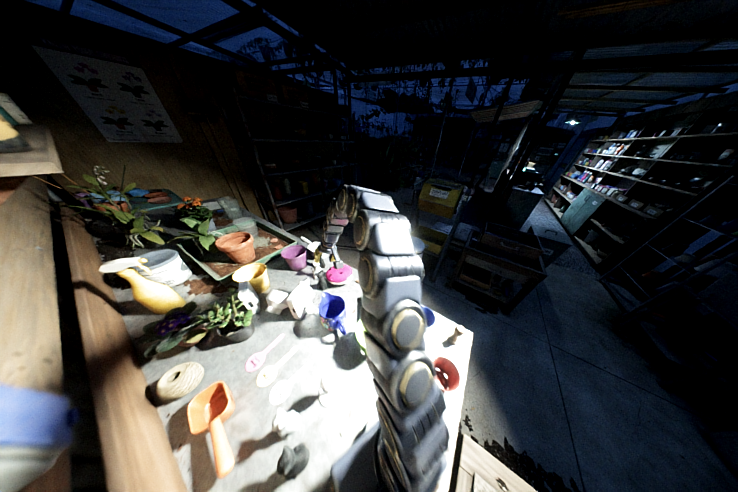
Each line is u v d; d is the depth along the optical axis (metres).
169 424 0.406
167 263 0.679
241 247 0.801
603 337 1.627
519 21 1.488
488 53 1.910
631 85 2.701
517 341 1.520
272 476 0.358
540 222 4.054
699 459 1.006
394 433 0.156
